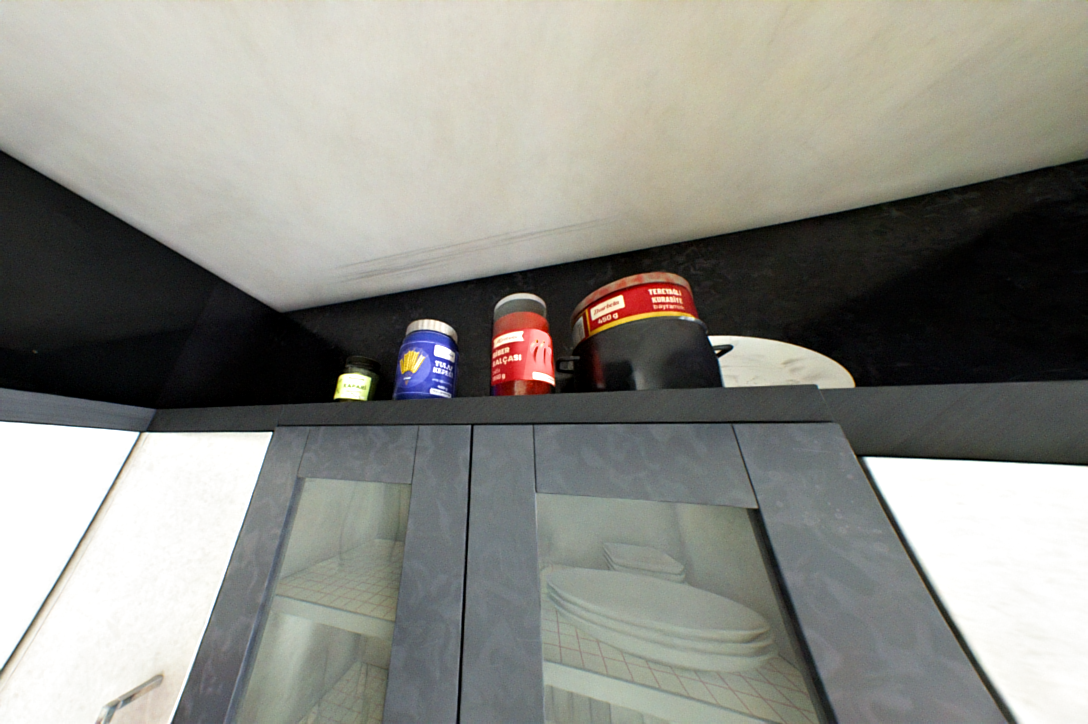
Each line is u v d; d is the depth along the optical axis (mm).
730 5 341
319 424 386
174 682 304
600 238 670
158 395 720
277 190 585
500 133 468
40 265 571
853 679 175
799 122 446
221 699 282
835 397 243
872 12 350
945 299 484
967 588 176
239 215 650
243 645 296
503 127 460
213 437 436
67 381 590
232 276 870
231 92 435
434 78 406
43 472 405
